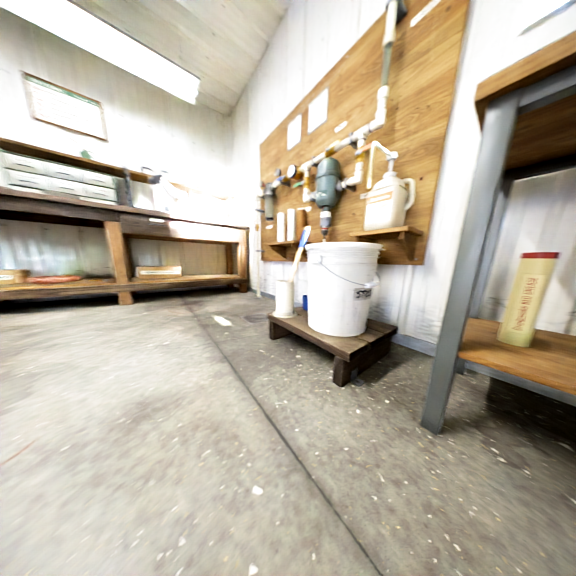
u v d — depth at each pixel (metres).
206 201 2.420
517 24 0.565
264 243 1.954
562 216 0.552
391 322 0.999
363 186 1.004
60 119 1.571
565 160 0.485
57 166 1.472
